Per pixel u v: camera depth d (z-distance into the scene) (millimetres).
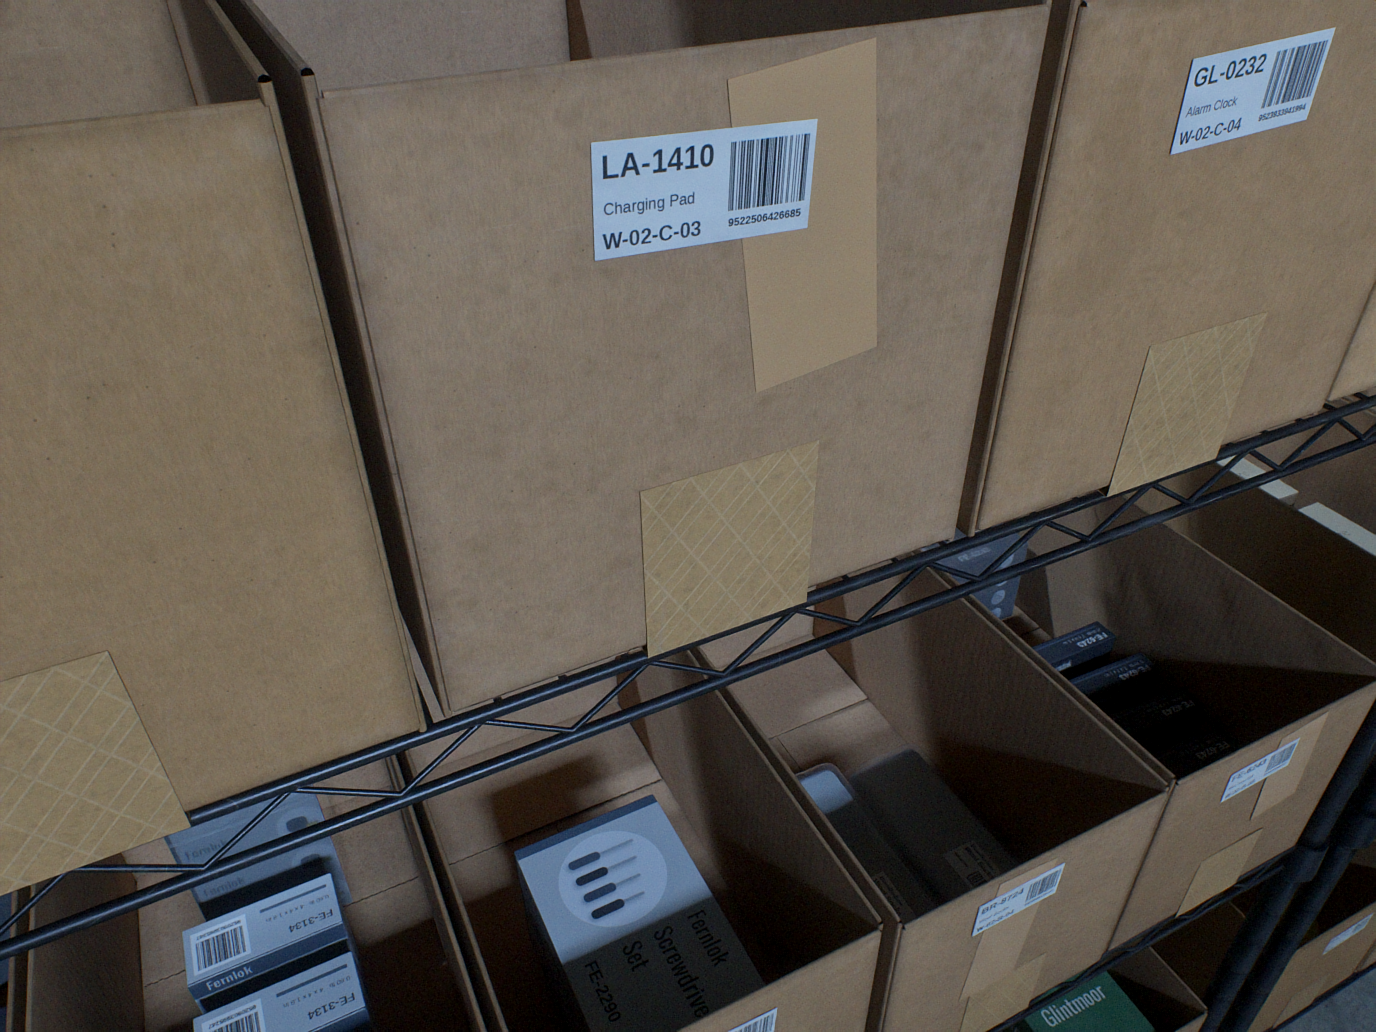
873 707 1029
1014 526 450
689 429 334
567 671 368
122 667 284
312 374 264
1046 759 798
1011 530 449
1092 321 396
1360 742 821
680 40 527
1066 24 321
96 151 217
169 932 828
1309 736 761
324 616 305
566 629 356
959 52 305
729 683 415
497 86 249
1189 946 1230
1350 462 1113
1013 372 392
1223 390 463
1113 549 989
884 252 332
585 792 939
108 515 259
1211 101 361
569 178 270
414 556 314
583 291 289
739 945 694
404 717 341
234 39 257
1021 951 717
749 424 345
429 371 281
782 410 348
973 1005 728
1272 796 795
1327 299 465
